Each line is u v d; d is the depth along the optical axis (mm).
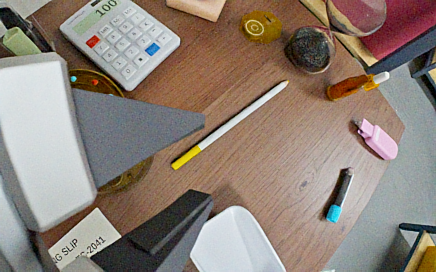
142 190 242
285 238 262
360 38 466
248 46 309
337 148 304
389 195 1200
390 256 1117
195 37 295
